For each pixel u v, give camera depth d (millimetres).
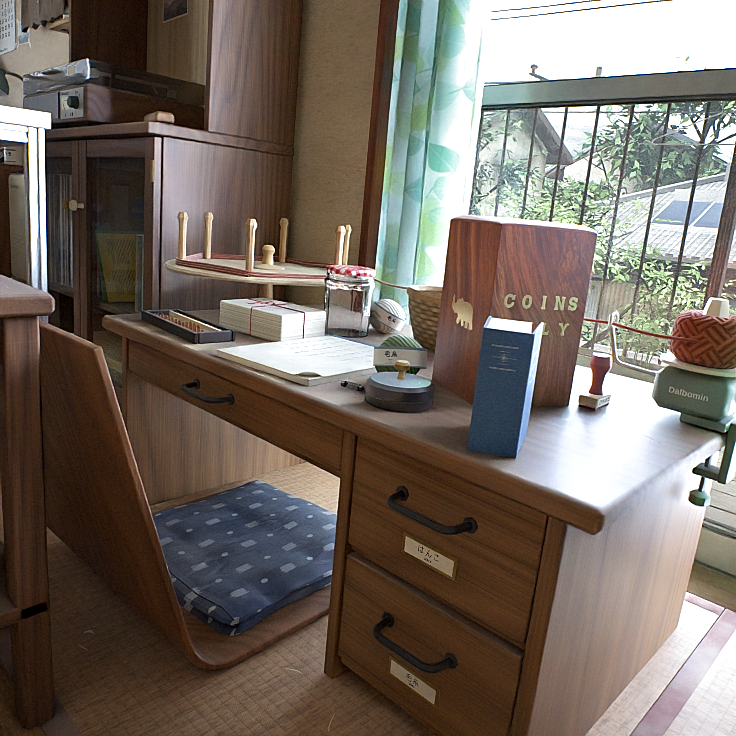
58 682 719
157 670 755
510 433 570
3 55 2995
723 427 706
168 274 1396
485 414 573
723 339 692
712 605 995
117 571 774
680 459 617
